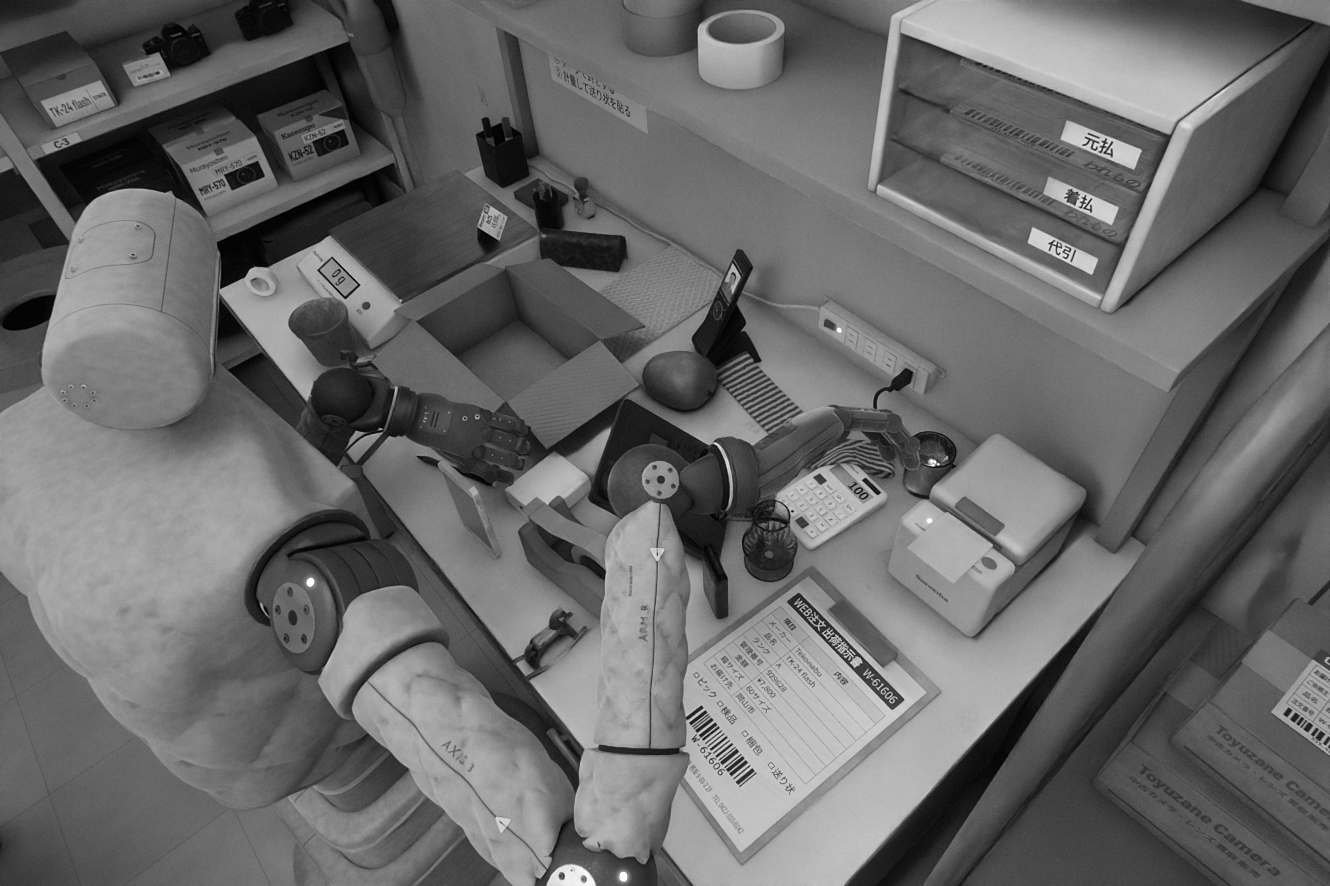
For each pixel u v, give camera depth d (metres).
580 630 1.112
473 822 0.637
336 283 1.586
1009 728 1.595
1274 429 0.315
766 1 1.139
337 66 2.737
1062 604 1.118
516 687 1.983
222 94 2.601
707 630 1.121
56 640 0.742
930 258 0.794
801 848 0.941
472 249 1.583
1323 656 0.784
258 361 2.775
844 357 1.441
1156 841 0.899
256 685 0.804
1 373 1.700
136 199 0.742
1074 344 1.064
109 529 0.725
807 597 1.141
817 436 0.720
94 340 0.633
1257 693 0.766
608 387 1.289
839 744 1.010
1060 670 1.474
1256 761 0.758
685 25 1.030
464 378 1.286
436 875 1.367
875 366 1.390
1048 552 1.104
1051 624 1.100
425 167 2.598
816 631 1.108
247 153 2.392
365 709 0.685
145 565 0.711
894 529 1.209
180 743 0.797
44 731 1.975
